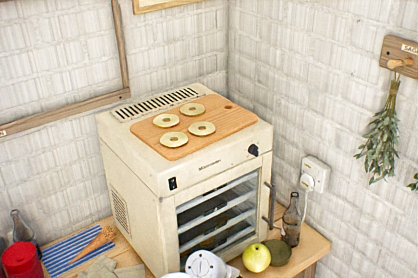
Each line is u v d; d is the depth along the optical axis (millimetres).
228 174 1136
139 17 1268
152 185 1036
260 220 1316
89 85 1264
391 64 903
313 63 1216
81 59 1216
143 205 1139
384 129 994
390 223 1174
